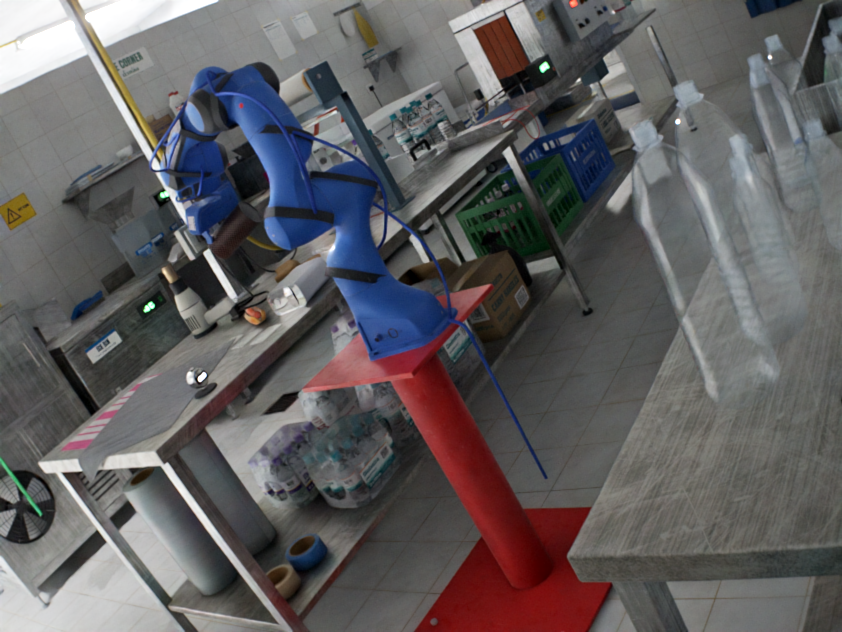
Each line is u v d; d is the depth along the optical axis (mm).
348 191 1672
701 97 5532
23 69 6992
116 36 8055
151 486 2153
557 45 3761
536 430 2677
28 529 3310
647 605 785
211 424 4432
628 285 3332
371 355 1746
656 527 743
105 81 2536
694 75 5726
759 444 768
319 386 1767
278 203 1645
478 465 1854
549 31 3730
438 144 3297
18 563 3232
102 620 2929
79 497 2193
